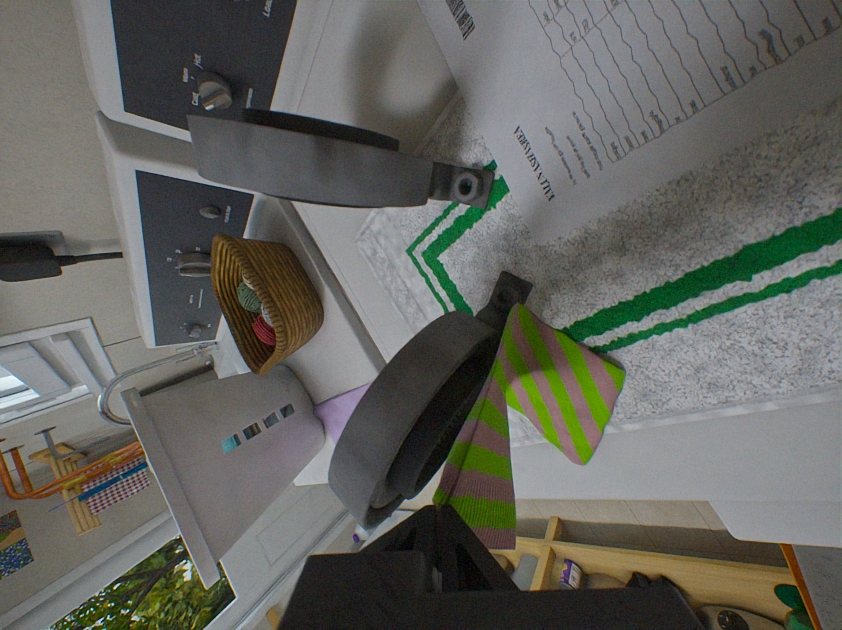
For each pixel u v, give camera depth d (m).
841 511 0.143
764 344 0.138
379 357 0.420
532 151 0.177
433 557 0.089
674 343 0.159
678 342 0.158
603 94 0.149
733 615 0.840
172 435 0.402
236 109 0.343
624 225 0.159
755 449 0.154
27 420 1.003
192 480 0.392
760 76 0.117
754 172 0.125
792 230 0.123
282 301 0.388
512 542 0.141
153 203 0.398
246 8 0.271
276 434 0.496
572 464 0.224
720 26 0.120
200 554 0.357
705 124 0.130
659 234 0.151
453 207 0.222
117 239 0.574
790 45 0.111
